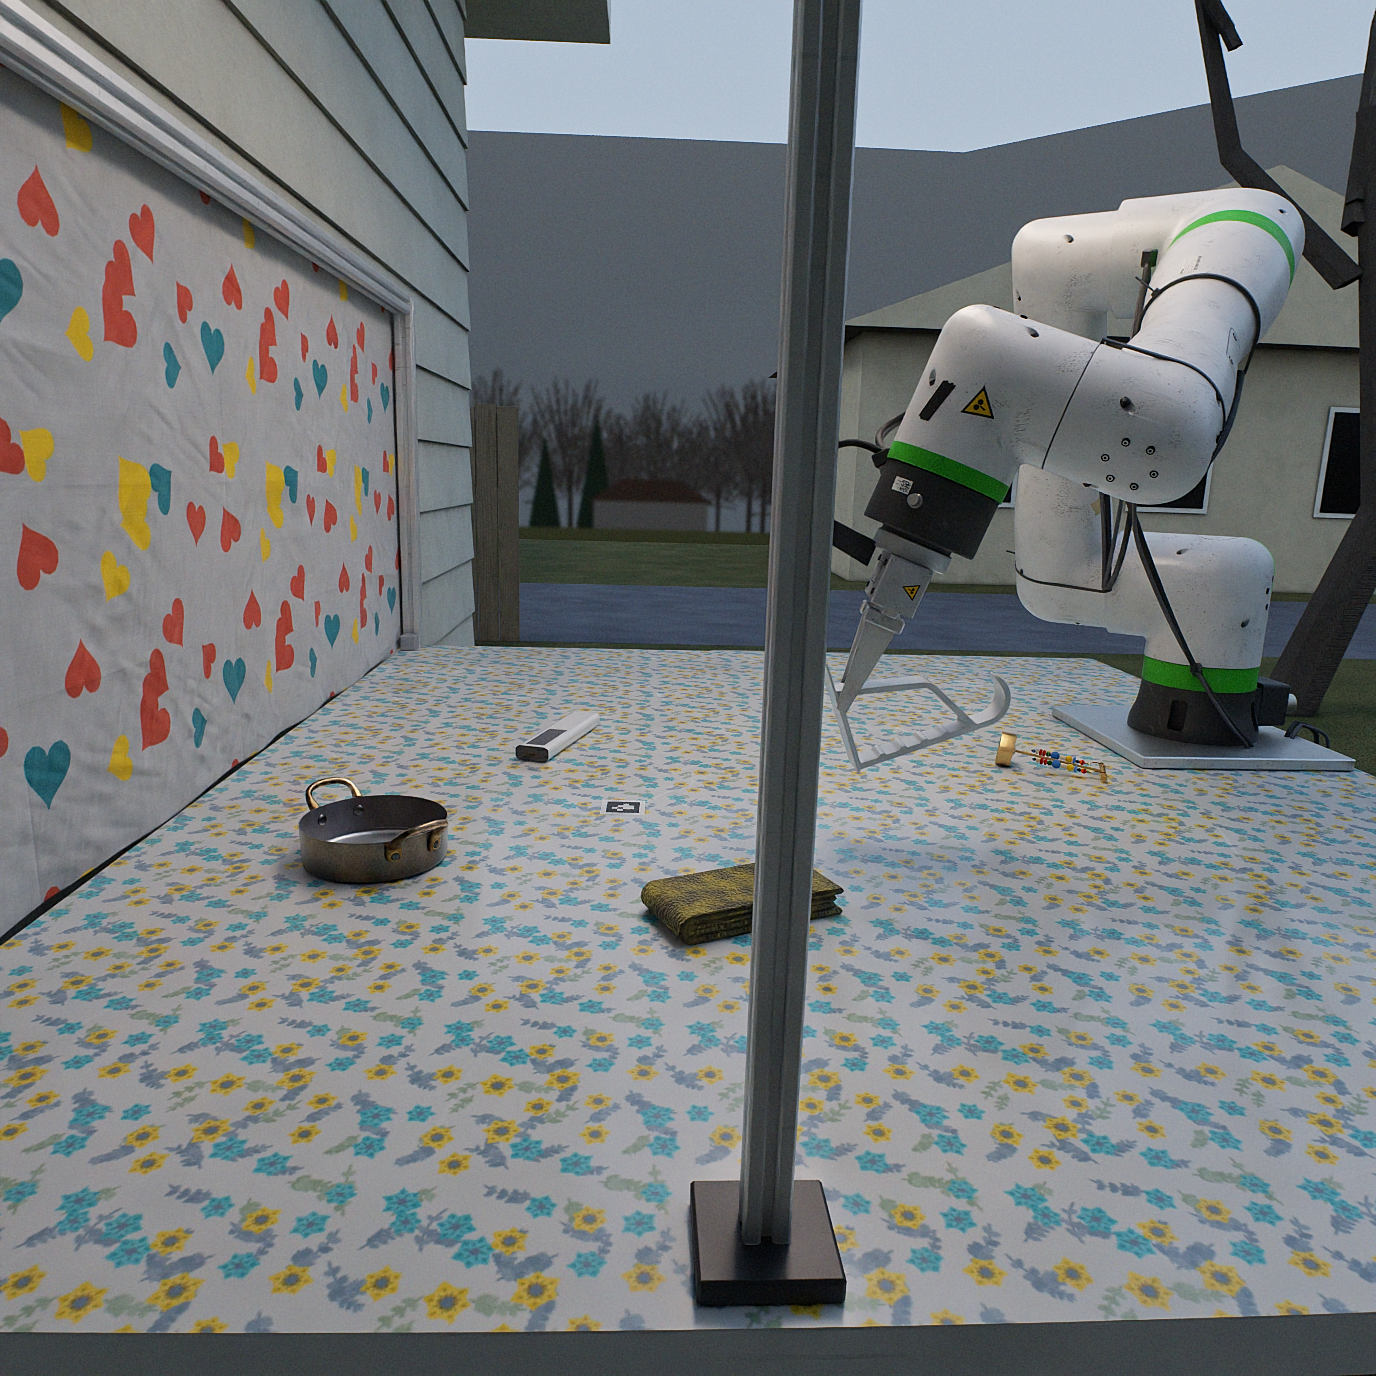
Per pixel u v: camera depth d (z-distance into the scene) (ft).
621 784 3.431
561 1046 1.857
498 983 2.079
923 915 2.463
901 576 2.644
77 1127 1.582
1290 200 17.094
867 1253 1.376
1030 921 2.445
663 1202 1.464
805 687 1.172
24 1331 1.203
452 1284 1.302
